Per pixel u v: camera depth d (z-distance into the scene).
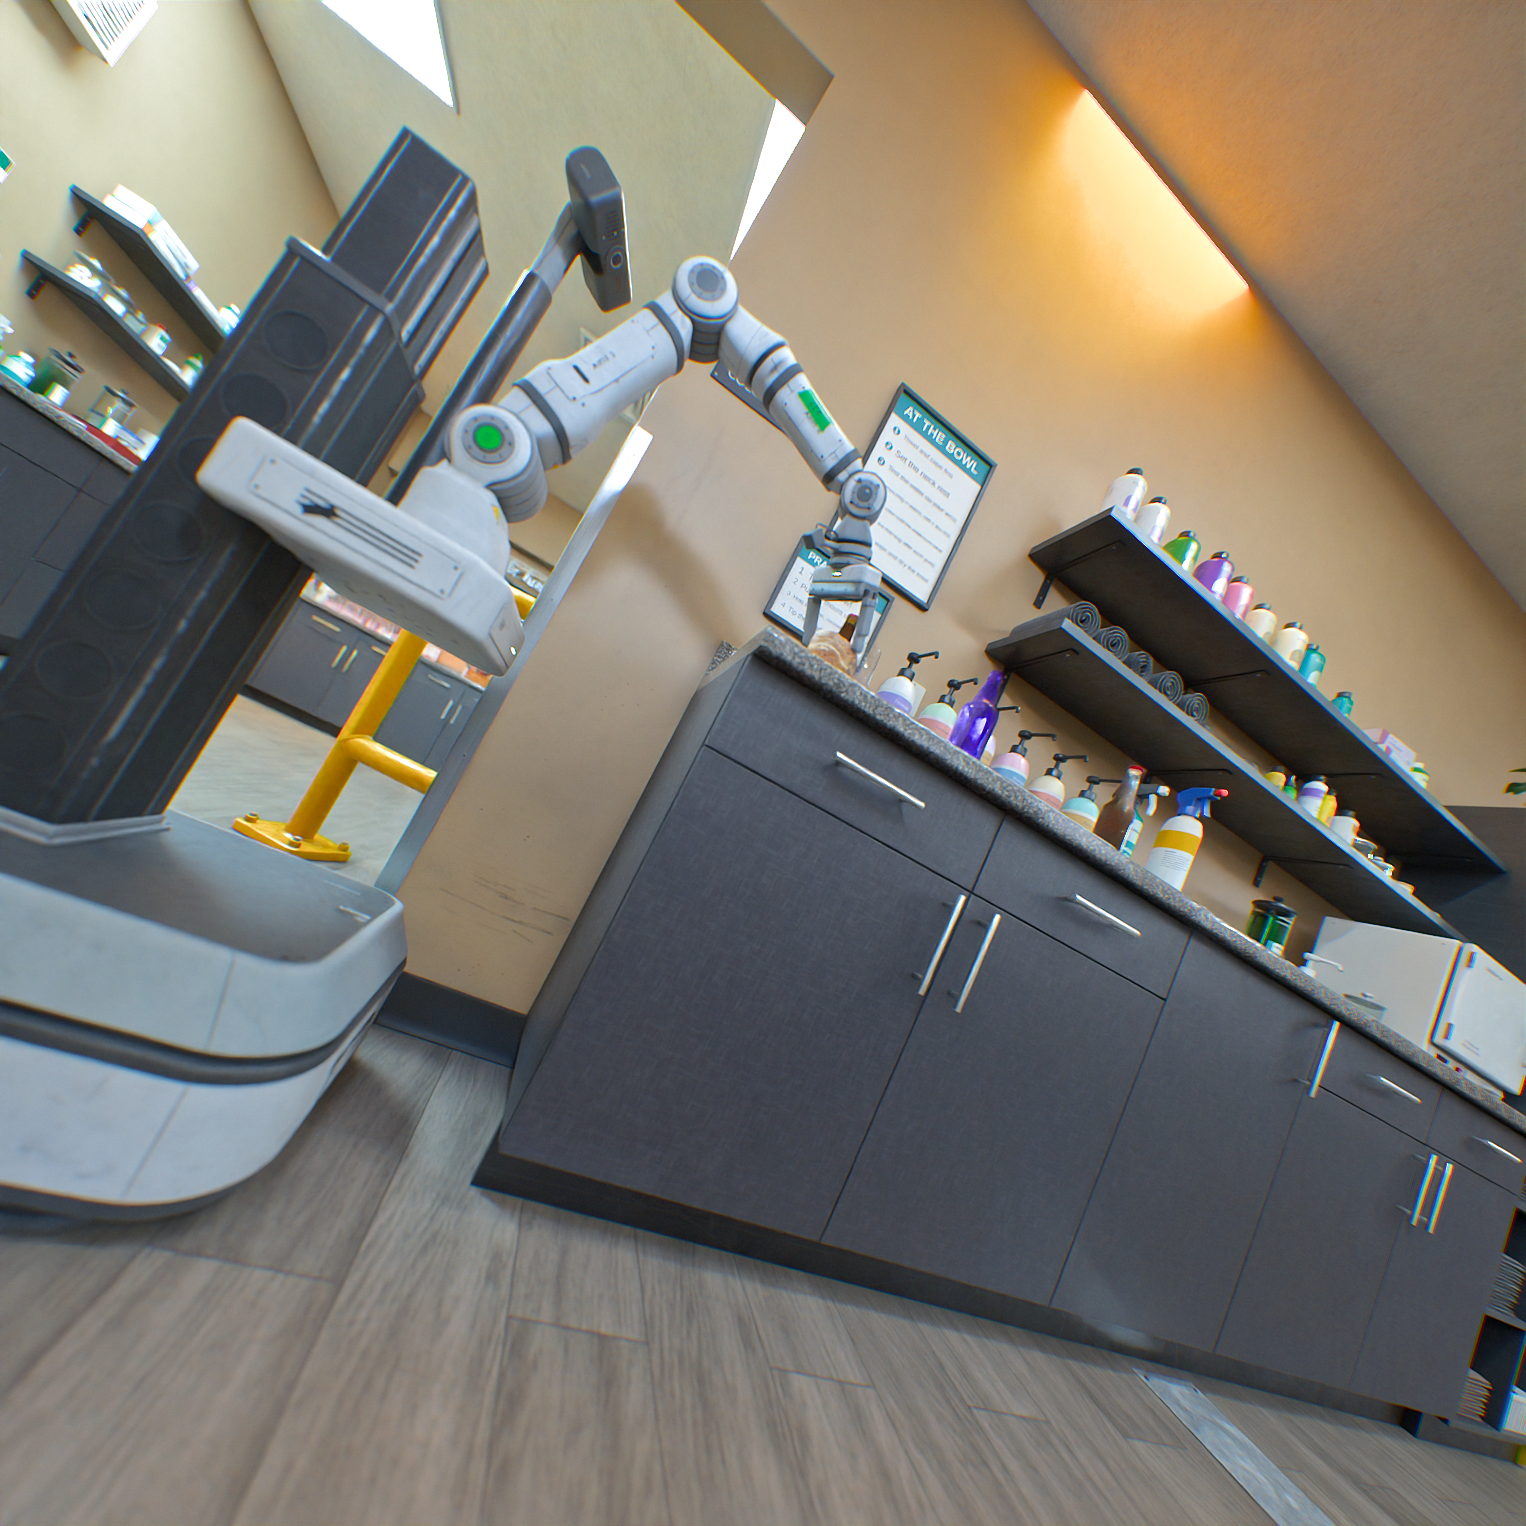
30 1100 0.445
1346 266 1.511
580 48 1.849
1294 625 1.509
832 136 1.209
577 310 2.891
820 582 0.879
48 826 0.548
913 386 1.288
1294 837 1.512
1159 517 1.323
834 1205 0.826
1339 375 1.729
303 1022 0.547
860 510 0.812
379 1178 0.683
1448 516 1.944
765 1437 0.602
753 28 1.197
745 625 1.182
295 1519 0.386
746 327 0.781
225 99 2.299
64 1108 0.451
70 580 0.548
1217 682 1.499
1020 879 0.909
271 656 4.030
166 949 0.500
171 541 0.571
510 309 0.847
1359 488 1.794
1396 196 1.366
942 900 0.864
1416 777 1.702
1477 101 1.202
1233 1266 1.098
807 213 1.197
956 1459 0.691
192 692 0.638
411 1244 0.620
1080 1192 0.969
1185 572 1.251
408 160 0.636
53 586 2.049
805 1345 0.751
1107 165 1.441
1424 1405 1.321
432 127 2.338
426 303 0.678
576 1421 0.529
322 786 1.614
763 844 0.771
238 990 0.513
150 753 0.625
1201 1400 1.088
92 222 2.102
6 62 1.725
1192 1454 0.921
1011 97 1.345
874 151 1.240
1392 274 1.487
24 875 0.487
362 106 2.395
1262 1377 1.253
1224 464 1.604
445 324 0.735
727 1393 0.630
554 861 1.080
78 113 1.925
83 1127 0.456
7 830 0.533
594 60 1.862
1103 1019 0.973
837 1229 0.825
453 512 0.662
